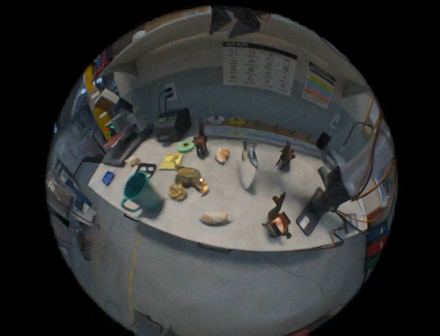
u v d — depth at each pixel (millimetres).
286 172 337
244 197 288
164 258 843
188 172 277
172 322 311
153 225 238
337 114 289
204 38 164
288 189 298
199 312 486
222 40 177
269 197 285
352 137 322
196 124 534
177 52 226
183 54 244
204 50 233
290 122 492
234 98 462
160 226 239
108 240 805
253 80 352
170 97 473
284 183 311
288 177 325
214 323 384
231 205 275
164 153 400
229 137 442
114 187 305
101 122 701
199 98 484
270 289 634
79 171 1792
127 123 432
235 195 291
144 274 681
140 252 834
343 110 240
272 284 667
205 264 843
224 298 615
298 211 255
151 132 528
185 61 285
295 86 305
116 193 289
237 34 71
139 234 961
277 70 268
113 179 329
